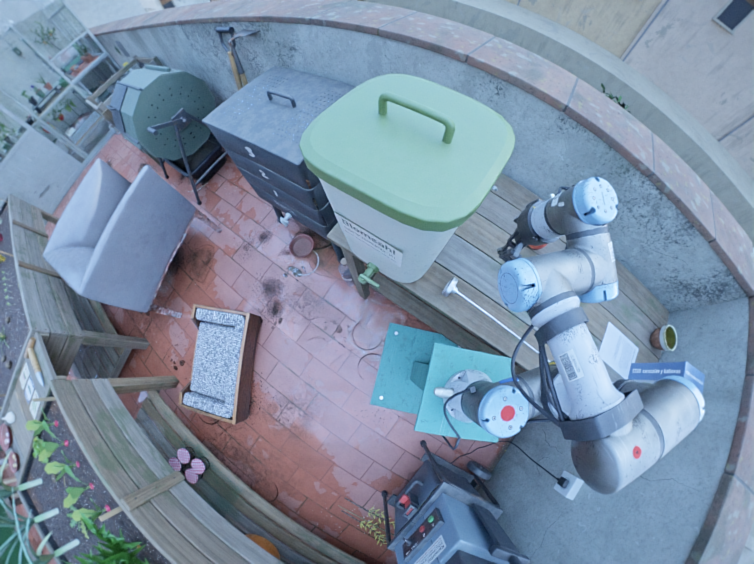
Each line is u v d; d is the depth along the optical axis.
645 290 0.640
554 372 0.365
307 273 1.428
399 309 1.379
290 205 1.012
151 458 0.663
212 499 0.943
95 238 0.936
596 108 0.436
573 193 0.251
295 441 1.208
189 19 0.666
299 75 0.732
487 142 0.306
